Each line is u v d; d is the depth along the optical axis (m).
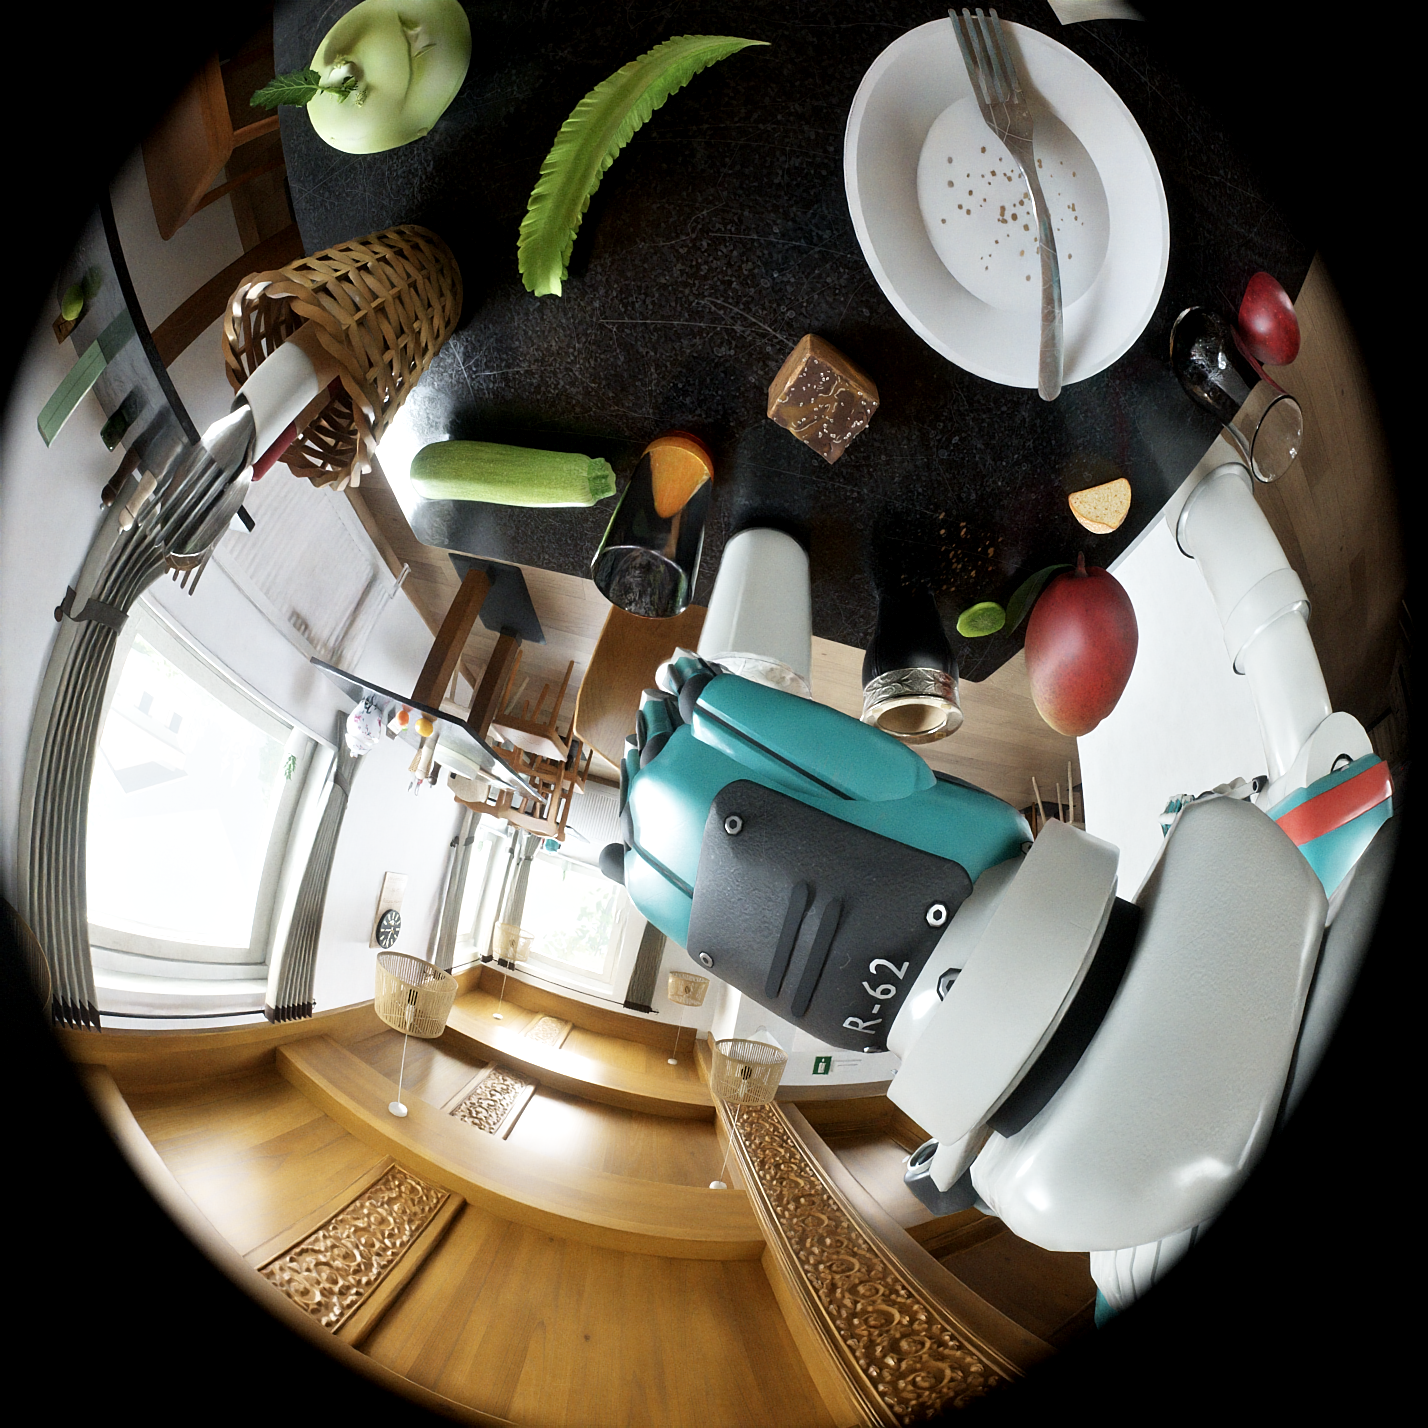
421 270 0.147
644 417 0.262
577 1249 0.682
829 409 0.198
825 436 0.213
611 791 4.800
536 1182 0.969
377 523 1.656
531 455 0.277
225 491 0.094
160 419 0.224
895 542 0.300
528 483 0.277
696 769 0.067
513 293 0.193
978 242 0.116
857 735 0.058
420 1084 1.453
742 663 0.237
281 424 0.110
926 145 0.088
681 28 0.064
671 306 0.195
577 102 0.098
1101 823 0.785
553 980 3.761
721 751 0.067
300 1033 1.011
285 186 0.330
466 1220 0.624
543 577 1.784
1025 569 0.277
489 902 3.955
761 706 0.066
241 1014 0.649
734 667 0.264
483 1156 1.008
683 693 0.076
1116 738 0.801
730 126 0.108
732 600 0.278
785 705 0.065
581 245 0.168
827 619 0.397
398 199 0.127
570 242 0.164
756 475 0.284
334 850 1.478
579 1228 0.774
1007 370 0.155
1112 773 0.789
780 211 0.141
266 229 0.418
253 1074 0.579
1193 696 0.530
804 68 0.075
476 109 0.092
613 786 4.817
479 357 0.232
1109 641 0.198
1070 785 2.114
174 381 0.380
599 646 0.652
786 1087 2.654
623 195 0.143
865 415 0.195
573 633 2.139
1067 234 0.087
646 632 0.667
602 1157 1.449
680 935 0.067
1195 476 0.181
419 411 0.272
